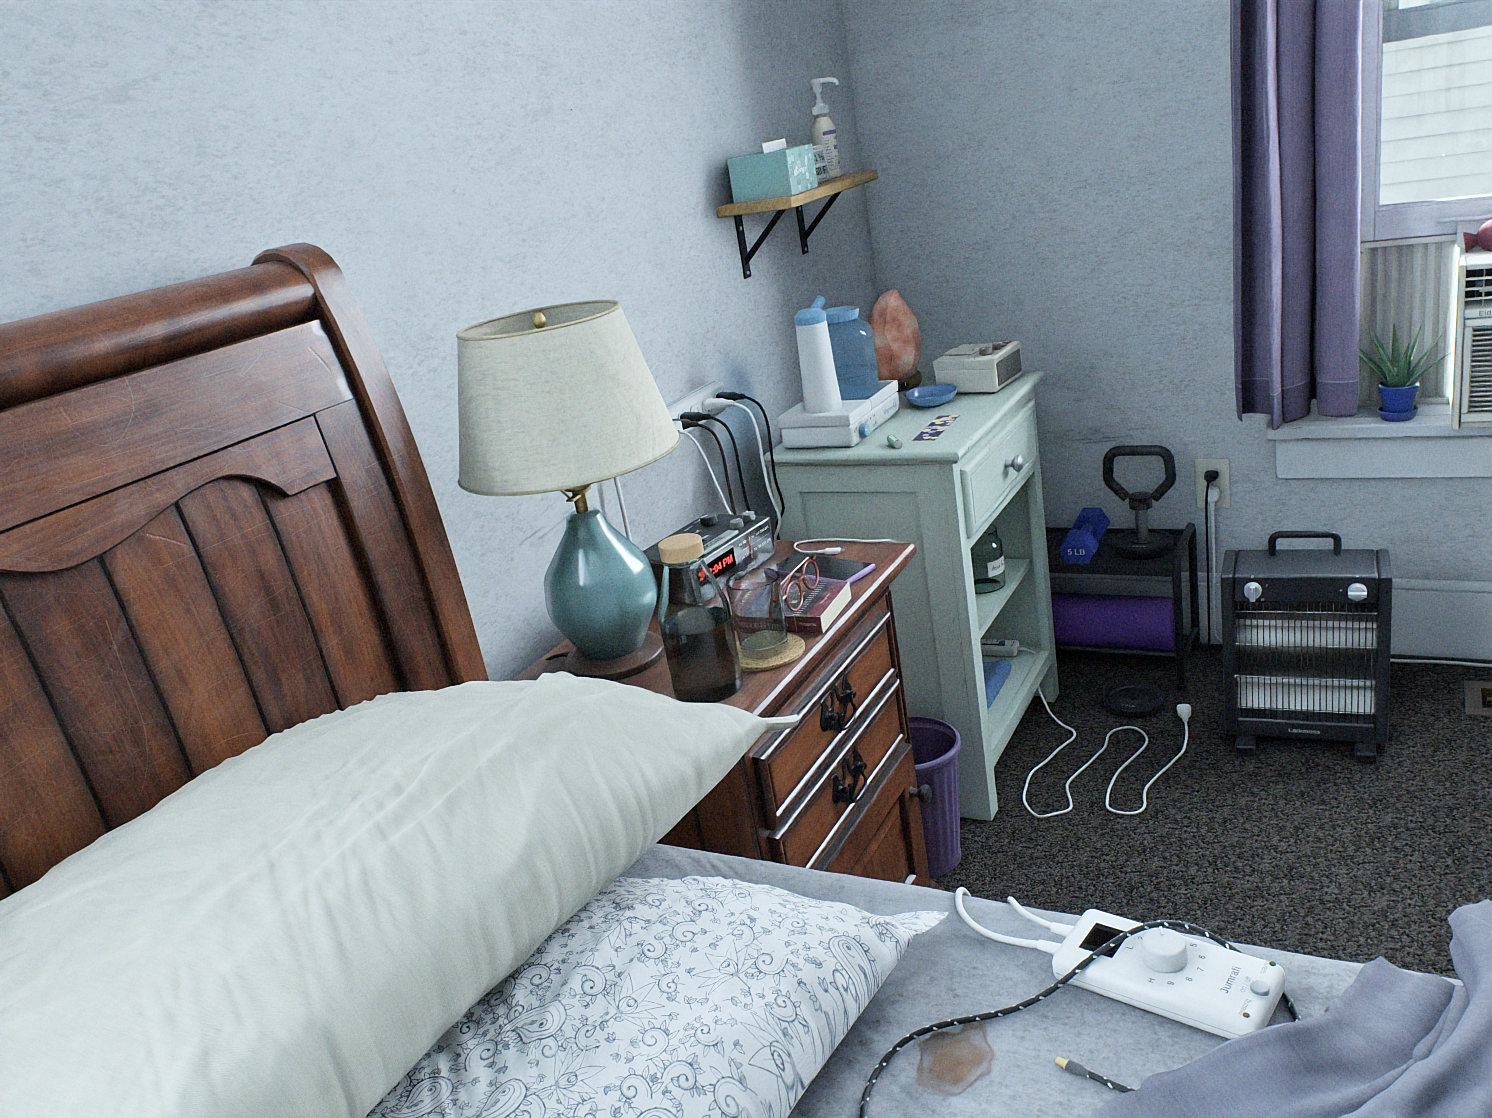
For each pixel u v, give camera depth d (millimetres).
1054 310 2593
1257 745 2294
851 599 1599
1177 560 2433
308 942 683
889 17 2513
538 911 788
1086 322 2571
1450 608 2440
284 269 1188
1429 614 2463
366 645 1234
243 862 767
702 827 1455
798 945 846
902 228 2677
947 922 1018
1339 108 2065
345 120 1386
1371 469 2408
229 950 677
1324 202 2141
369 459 1232
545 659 1577
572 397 1309
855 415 2053
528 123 1669
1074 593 2689
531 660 1708
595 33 1797
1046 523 2794
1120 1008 896
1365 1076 757
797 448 2117
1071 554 2544
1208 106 2304
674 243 2004
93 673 983
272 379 1144
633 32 1883
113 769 996
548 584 1465
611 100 1837
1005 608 2565
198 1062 604
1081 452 2688
